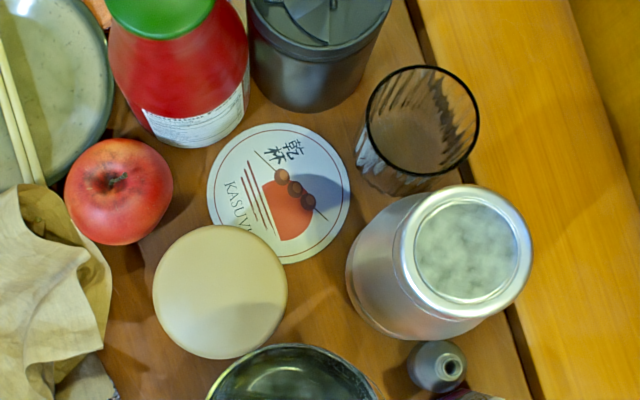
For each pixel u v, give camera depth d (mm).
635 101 590
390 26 668
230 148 655
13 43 650
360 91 663
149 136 656
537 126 635
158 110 552
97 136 632
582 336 621
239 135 656
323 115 660
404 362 645
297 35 512
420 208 457
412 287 454
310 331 645
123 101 658
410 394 643
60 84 648
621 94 606
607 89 624
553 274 625
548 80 638
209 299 545
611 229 629
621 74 598
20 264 599
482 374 645
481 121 634
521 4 643
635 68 577
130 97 556
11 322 636
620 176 633
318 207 652
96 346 584
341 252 651
